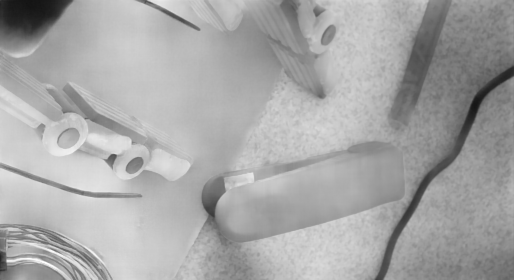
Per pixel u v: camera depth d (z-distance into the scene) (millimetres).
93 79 320
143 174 324
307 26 120
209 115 306
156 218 327
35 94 123
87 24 315
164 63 307
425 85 267
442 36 257
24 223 352
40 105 126
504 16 244
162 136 183
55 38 322
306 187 253
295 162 291
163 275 334
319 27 124
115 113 153
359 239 296
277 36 134
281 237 311
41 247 343
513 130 254
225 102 302
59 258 349
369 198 251
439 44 259
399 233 282
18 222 354
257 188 256
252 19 288
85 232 342
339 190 251
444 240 279
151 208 327
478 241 272
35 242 350
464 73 257
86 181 335
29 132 338
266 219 256
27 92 121
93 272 340
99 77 319
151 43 307
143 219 330
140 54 310
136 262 337
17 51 52
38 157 340
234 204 256
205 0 170
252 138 304
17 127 340
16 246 358
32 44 52
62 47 322
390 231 290
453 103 263
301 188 253
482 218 269
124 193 316
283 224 256
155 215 327
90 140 147
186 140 313
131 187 328
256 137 303
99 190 334
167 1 299
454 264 280
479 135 261
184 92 307
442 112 266
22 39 50
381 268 290
